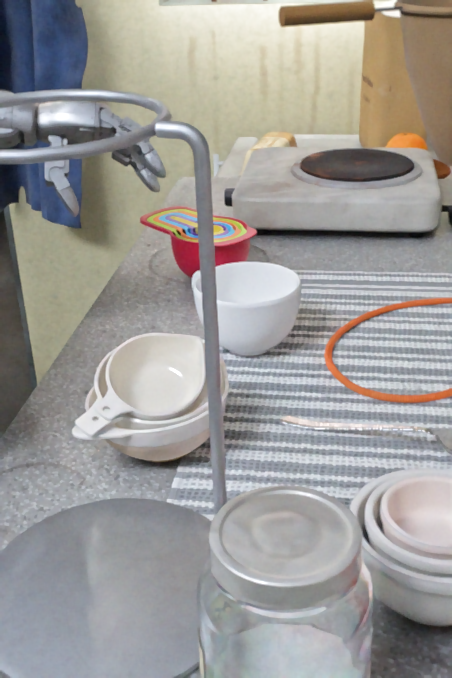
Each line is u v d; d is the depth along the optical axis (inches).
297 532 15.21
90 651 19.17
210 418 17.30
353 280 38.07
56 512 24.14
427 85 27.22
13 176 78.27
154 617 19.98
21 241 81.53
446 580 17.98
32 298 84.24
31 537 22.59
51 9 67.56
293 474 25.21
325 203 42.01
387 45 59.18
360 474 25.10
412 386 29.56
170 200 49.84
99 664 18.84
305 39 69.37
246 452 26.29
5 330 115.31
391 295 36.48
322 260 40.62
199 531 22.55
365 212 41.91
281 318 30.34
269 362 31.46
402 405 28.47
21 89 72.43
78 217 73.67
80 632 19.67
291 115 72.35
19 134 38.92
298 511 15.80
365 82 63.74
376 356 31.59
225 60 71.06
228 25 69.74
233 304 29.71
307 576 14.17
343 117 71.79
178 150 75.18
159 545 22.14
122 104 74.02
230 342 30.75
